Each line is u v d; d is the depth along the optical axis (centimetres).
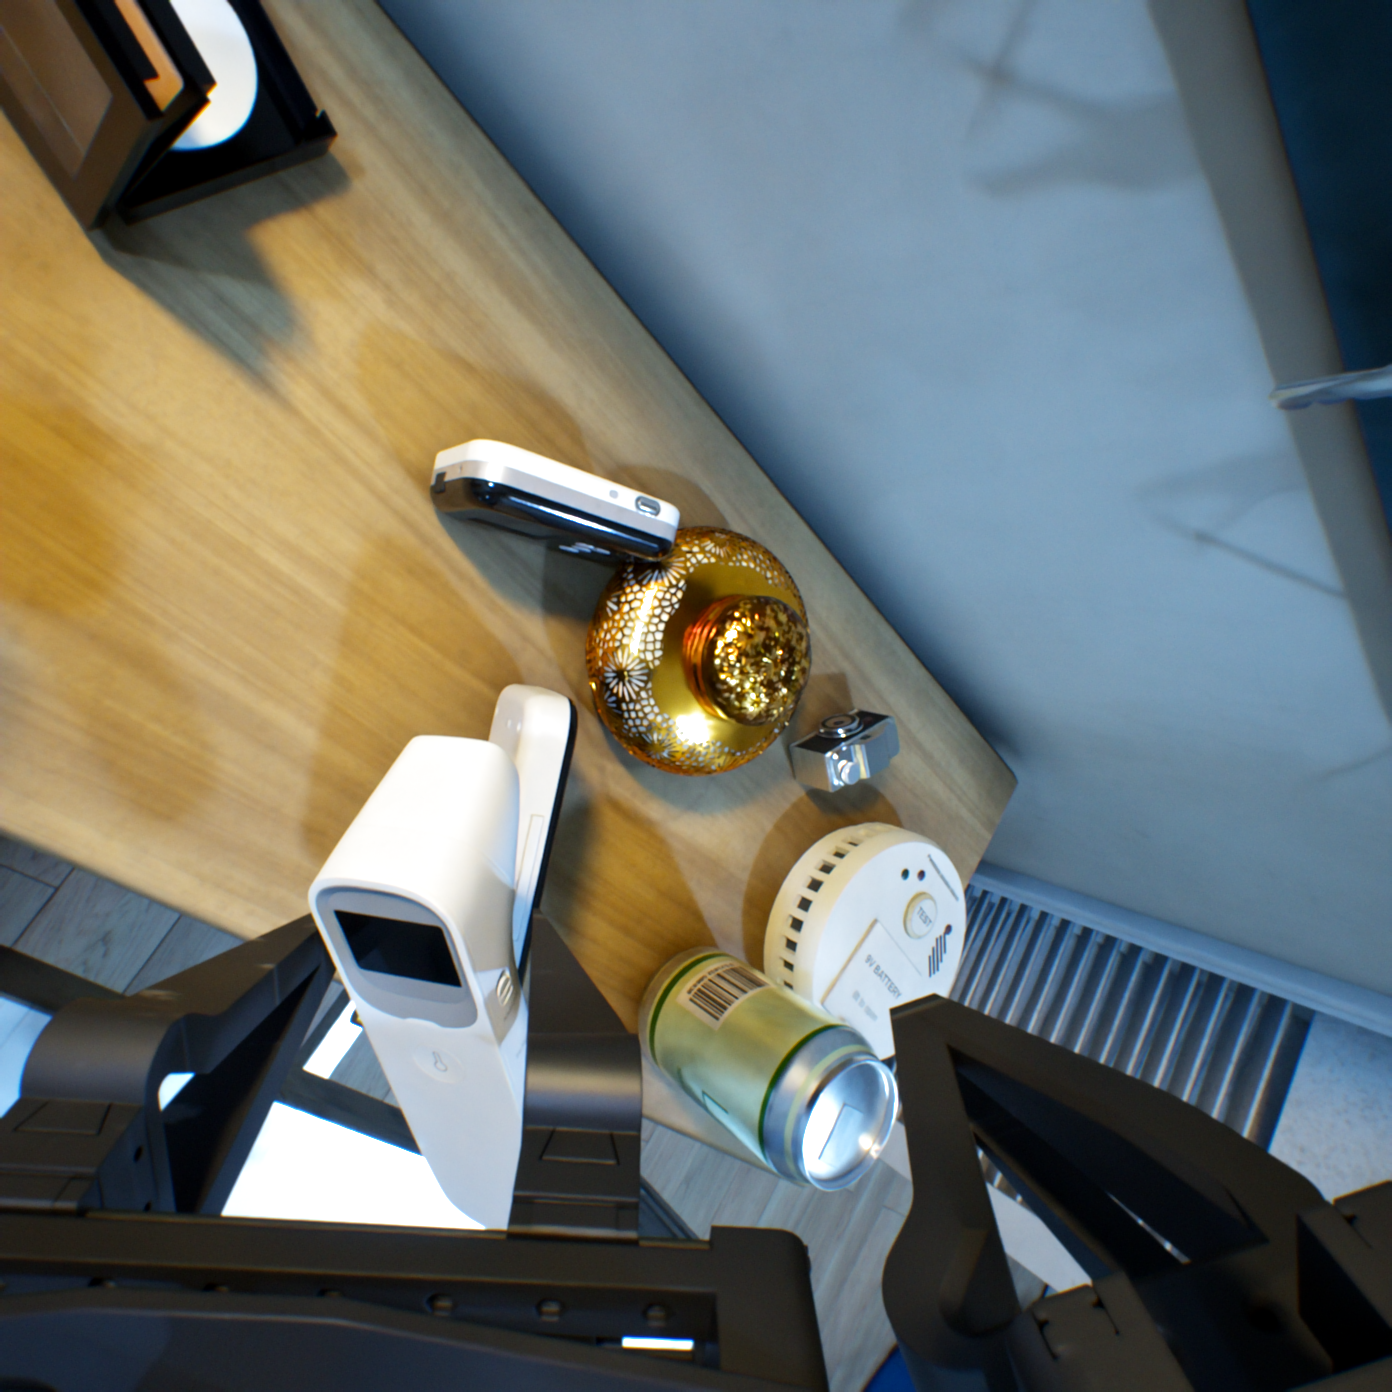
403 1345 9.8
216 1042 15.4
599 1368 10.1
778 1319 11.5
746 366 39.9
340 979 34.5
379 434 32.1
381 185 31.0
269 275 29.4
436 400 33.2
